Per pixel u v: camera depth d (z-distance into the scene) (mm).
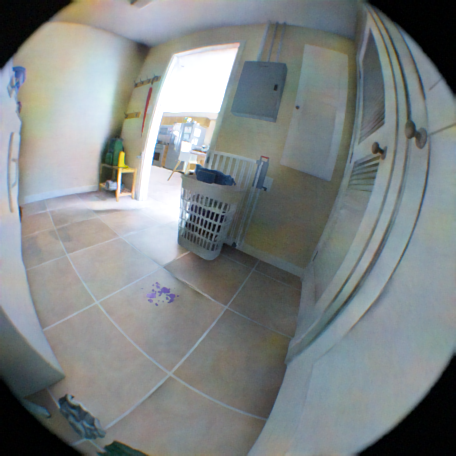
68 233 966
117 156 1838
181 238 1279
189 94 5602
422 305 97
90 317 516
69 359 291
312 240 1188
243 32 908
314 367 341
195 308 784
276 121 1106
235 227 1371
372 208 442
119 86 1519
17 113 228
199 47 1148
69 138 1320
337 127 836
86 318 500
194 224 1178
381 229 326
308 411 183
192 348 568
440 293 62
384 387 65
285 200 1228
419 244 159
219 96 5538
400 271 205
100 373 318
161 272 968
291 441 109
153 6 479
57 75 649
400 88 156
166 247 1239
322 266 890
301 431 126
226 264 1234
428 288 98
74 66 763
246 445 174
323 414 134
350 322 314
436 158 100
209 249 1180
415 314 105
